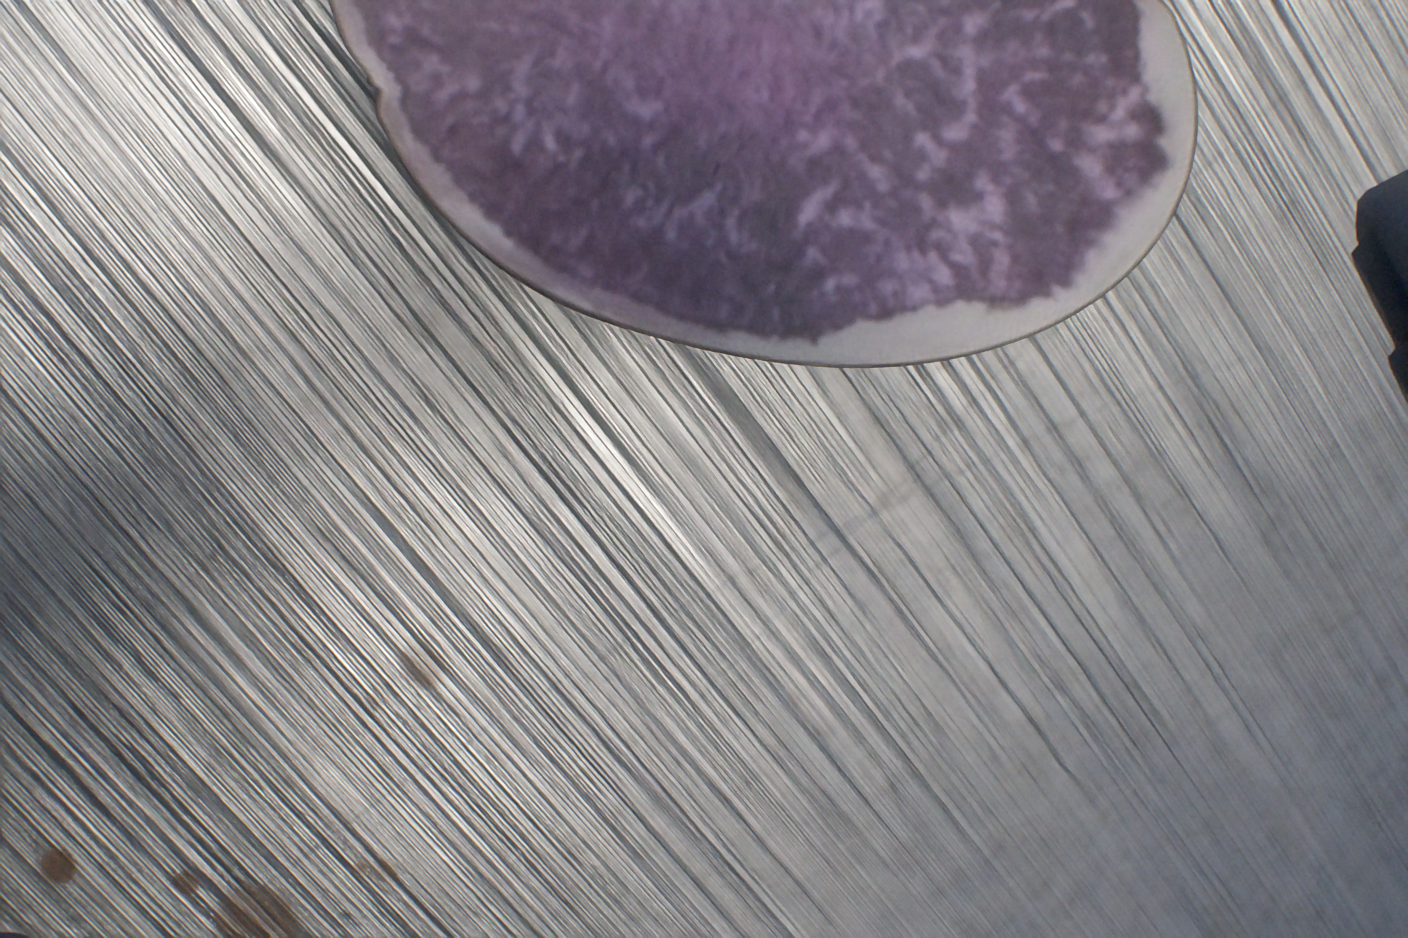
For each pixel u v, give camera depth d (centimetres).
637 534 17.9
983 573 18.5
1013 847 19.5
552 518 17.7
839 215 14.8
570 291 14.6
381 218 16.7
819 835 19.1
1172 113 15.0
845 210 14.8
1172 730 19.4
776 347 15.1
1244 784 19.7
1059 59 14.8
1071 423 18.3
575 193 14.4
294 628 17.6
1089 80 14.9
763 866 19.0
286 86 16.2
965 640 18.7
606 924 18.9
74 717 17.5
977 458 18.2
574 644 18.1
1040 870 19.6
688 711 18.4
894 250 15.0
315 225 16.6
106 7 15.8
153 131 16.1
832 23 14.4
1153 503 18.6
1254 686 19.4
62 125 16.0
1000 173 15.0
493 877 18.6
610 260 14.6
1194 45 17.4
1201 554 18.9
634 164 14.5
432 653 17.9
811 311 15.0
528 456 17.5
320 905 18.4
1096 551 18.7
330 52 16.2
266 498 17.2
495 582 17.8
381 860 18.4
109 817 17.8
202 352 16.7
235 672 17.6
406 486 17.4
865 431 17.9
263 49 16.1
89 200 16.2
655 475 17.7
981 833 19.4
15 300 16.3
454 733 18.1
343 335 16.9
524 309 17.1
